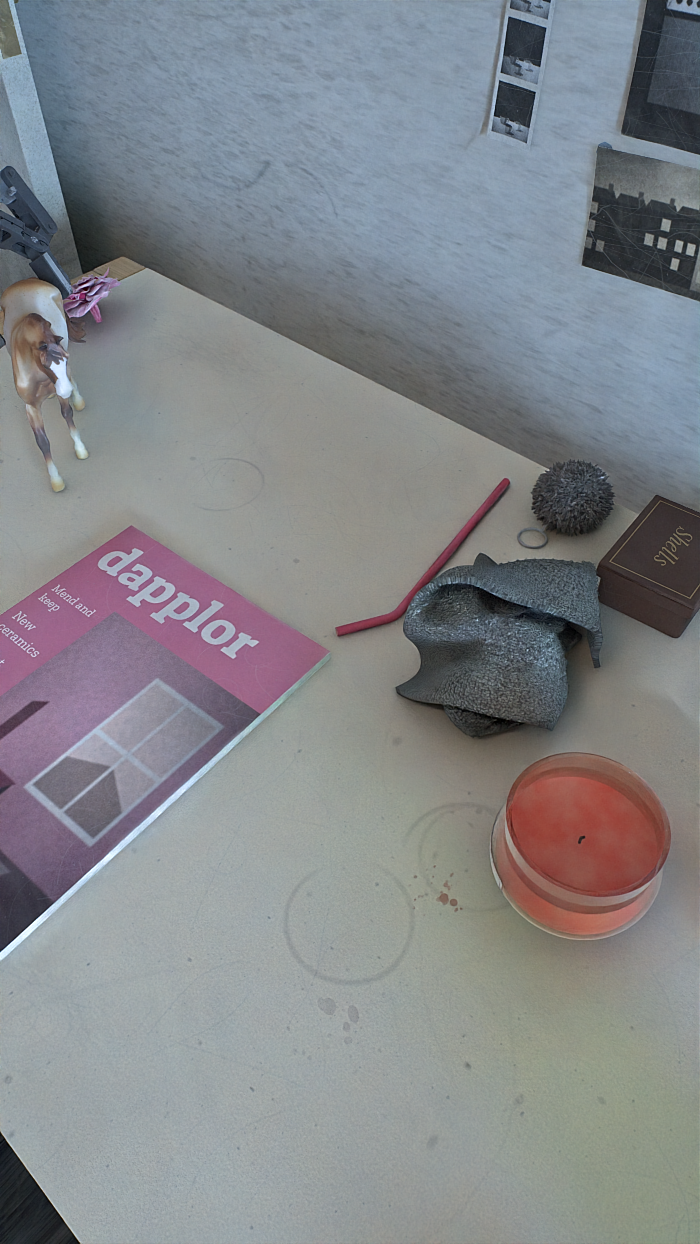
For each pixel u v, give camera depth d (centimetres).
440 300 94.3
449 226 88.0
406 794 55.1
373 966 48.0
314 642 62.5
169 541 70.8
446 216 87.6
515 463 76.4
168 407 83.0
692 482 85.2
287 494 74.3
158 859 52.5
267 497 74.1
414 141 85.3
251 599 66.4
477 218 85.2
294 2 85.8
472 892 50.7
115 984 47.7
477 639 55.9
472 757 56.8
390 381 107.0
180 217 117.5
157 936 49.4
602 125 71.9
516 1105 43.4
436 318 96.1
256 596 66.6
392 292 98.5
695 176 68.8
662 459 86.1
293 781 55.8
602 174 73.9
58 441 79.8
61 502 74.2
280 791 55.4
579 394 88.6
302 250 104.8
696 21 62.8
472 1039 45.5
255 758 57.0
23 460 78.1
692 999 46.6
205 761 56.0
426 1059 44.9
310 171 96.8
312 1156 42.1
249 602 65.3
